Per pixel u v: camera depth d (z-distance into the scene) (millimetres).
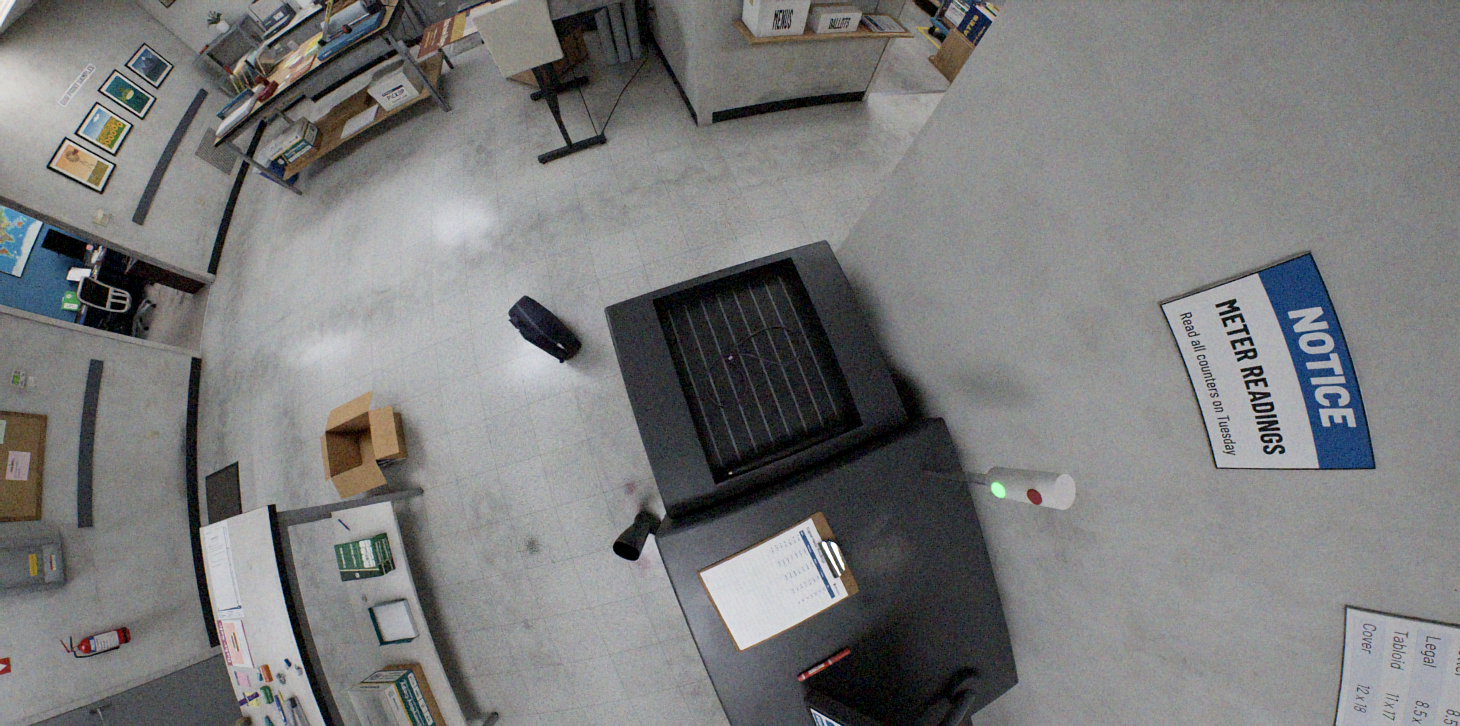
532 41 1317
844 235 2016
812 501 681
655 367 828
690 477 767
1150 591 309
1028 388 540
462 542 1542
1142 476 333
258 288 1918
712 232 2002
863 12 1576
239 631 593
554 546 1562
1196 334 237
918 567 642
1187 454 264
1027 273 478
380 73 1893
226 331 1813
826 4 1383
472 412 1721
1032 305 487
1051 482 355
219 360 1744
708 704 1362
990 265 553
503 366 1789
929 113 2365
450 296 1891
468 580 1490
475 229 2012
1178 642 246
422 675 1141
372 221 2051
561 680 1373
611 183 2092
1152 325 294
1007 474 441
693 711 1350
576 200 2059
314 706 565
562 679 1375
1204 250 210
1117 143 267
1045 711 524
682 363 893
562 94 2339
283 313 1859
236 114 1287
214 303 1884
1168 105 192
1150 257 276
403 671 1083
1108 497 394
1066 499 343
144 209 1189
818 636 607
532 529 1580
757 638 604
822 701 518
